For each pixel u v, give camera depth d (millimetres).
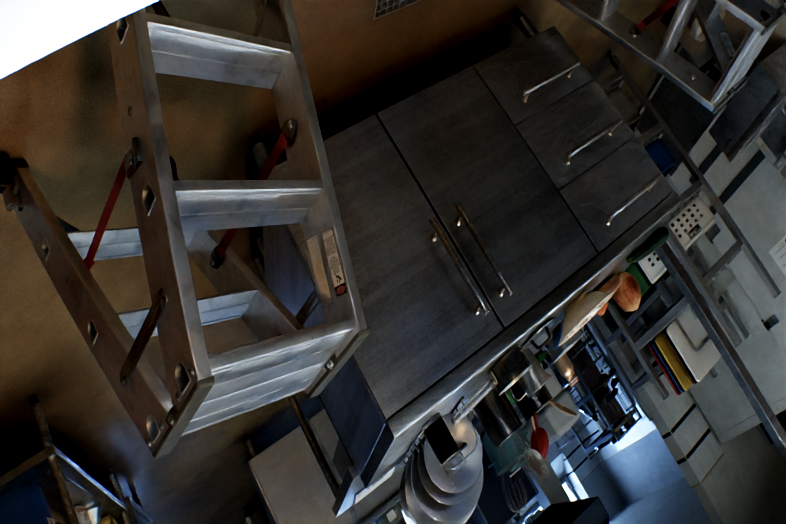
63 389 2186
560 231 1843
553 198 1891
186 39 1043
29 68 1186
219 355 935
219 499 5041
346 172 1802
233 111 1731
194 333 877
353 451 1972
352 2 1715
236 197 1041
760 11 1640
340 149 1833
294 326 1290
